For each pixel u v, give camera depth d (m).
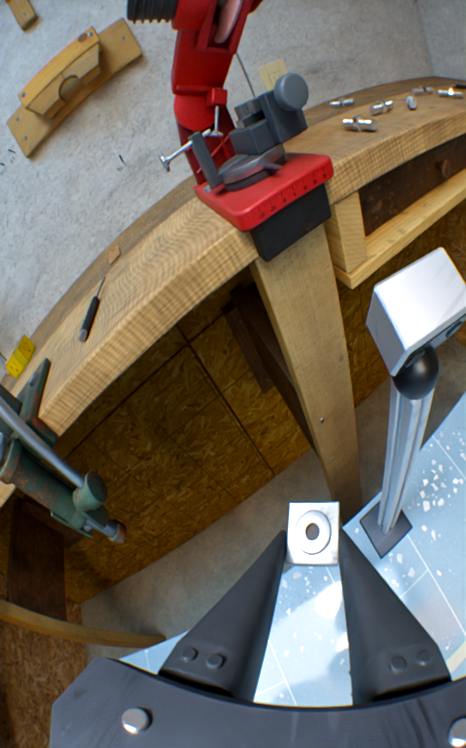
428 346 0.090
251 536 1.150
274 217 0.207
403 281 0.089
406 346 0.085
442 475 0.319
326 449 0.502
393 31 0.373
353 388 1.139
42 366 0.267
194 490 1.056
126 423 0.759
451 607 0.222
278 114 0.173
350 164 0.221
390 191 0.297
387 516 0.261
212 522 1.251
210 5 0.119
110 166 0.420
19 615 0.465
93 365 0.230
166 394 0.766
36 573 0.619
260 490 1.252
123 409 0.731
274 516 1.155
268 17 0.333
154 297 0.224
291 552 0.143
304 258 0.271
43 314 0.504
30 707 0.524
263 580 0.098
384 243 0.305
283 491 1.199
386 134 0.220
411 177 0.295
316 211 0.217
